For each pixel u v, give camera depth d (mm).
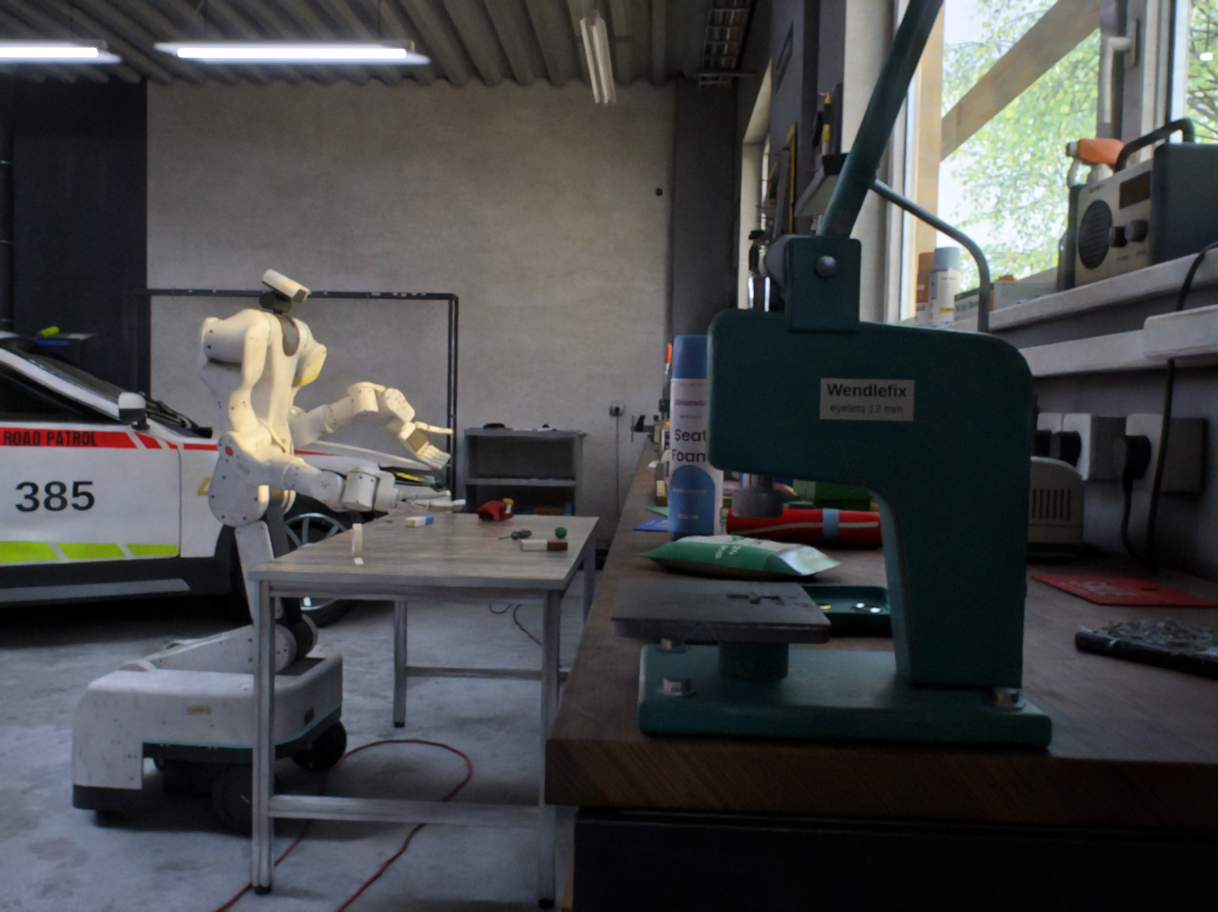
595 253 8269
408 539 2782
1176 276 1082
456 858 2482
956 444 546
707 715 515
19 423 4336
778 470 551
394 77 8154
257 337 2539
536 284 8305
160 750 2591
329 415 3055
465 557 2478
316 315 8408
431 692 3900
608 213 8250
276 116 8350
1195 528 1089
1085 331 1380
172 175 8415
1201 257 1026
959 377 544
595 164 8237
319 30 7154
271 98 8345
